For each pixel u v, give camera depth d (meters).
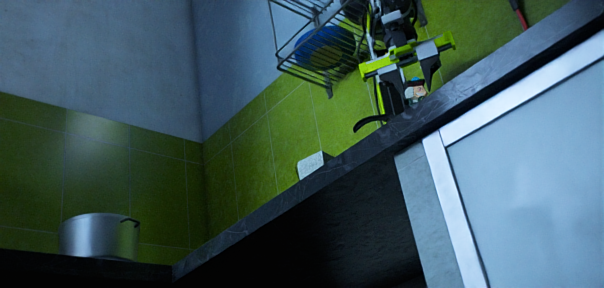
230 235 1.185
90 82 2.403
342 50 1.853
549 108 0.742
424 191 0.860
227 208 2.348
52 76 2.303
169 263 2.237
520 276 0.724
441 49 1.142
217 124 2.571
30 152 2.091
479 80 0.798
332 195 1.030
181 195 2.419
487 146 0.799
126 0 2.749
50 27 2.404
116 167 2.284
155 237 2.250
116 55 2.556
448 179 0.828
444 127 0.853
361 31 1.776
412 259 1.420
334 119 1.956
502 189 0.768
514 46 0.768
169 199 2.372
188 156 2.538
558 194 0.709
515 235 0.740
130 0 2.766
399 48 1.145
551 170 0.722
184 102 2.683
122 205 2.224
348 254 1.324
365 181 0.997
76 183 2.147
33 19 2.370
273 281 1.423
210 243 1.237
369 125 1.820
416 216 0.862
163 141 2.490
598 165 0.680
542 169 0.731
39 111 2.187
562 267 0.687
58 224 2.034
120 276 1.252
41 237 1.976
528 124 0.759
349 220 1.144
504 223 0.755
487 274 0.758
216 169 2.480
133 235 1.673
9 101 2.130
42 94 2.238
